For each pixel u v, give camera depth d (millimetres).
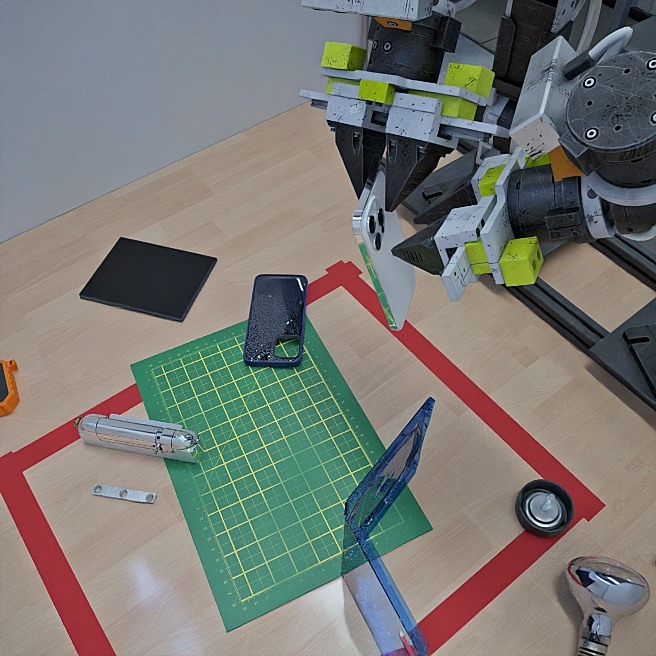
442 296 905
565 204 432
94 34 870
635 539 695
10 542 706
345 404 800
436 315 885
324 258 953
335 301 904
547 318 867
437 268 473
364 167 540
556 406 796
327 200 1029
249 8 992
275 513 718
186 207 1025
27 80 854
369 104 504
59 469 758
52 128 920
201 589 673
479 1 3215
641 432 772
